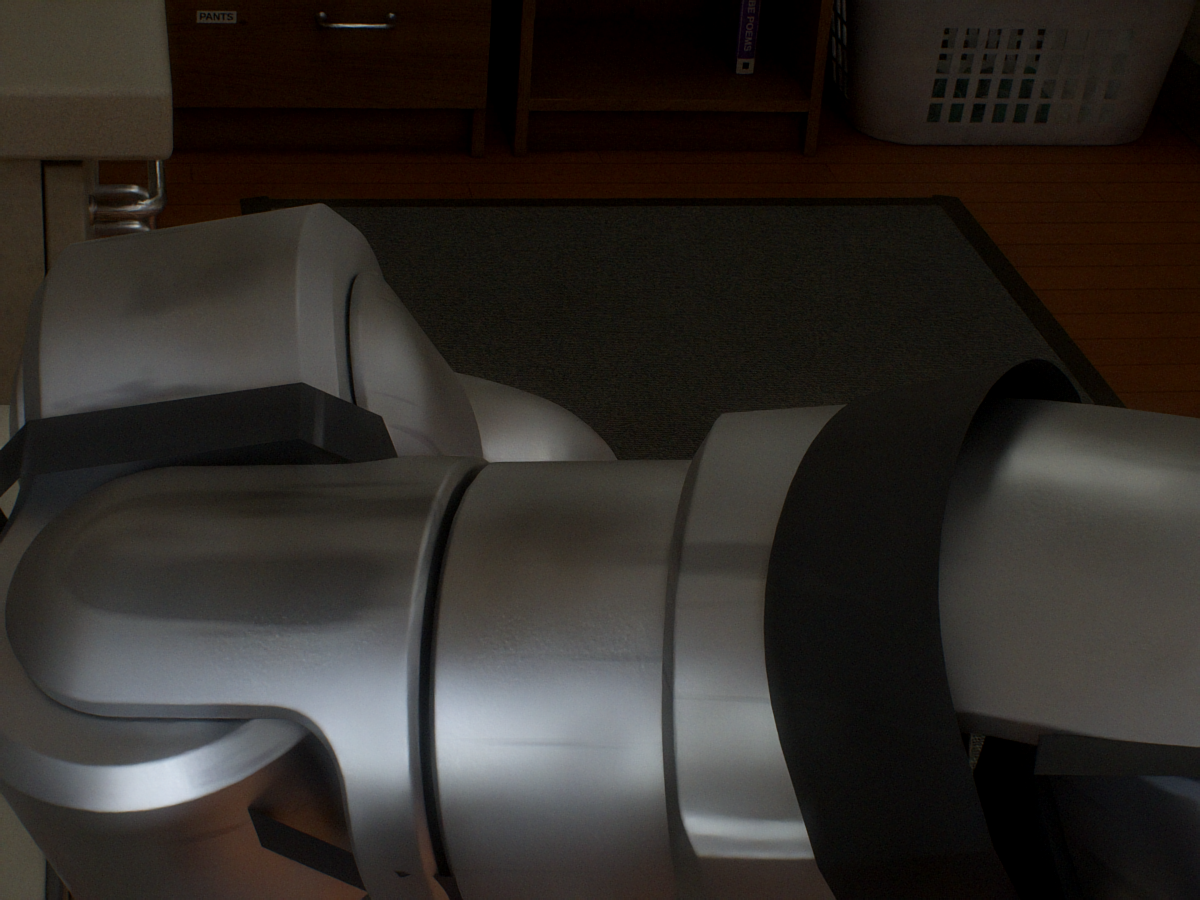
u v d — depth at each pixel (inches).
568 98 139.16
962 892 10.49
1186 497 10.72
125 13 46.82
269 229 13.21
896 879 10.57
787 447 11.48
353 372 13.04
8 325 45.35
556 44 147.46
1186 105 152.25
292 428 12.29
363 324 13.16
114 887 12.15
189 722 11.54
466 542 11.48
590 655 11.08
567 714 11.07
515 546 11.41
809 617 10.54
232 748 11.46
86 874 12.17
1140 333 124.39
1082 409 11.72
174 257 13.15
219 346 12.75
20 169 43.98
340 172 136.16
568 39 148.45
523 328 119.40
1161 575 10.37
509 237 129.28
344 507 11.75
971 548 10.71
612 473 11.81
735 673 10.69
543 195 135.24
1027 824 11.26
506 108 142.36
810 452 11.28
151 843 11.70
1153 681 10.08
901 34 141.88
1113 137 148.29
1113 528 10.62
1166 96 155.09
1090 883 10.66
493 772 11.17
